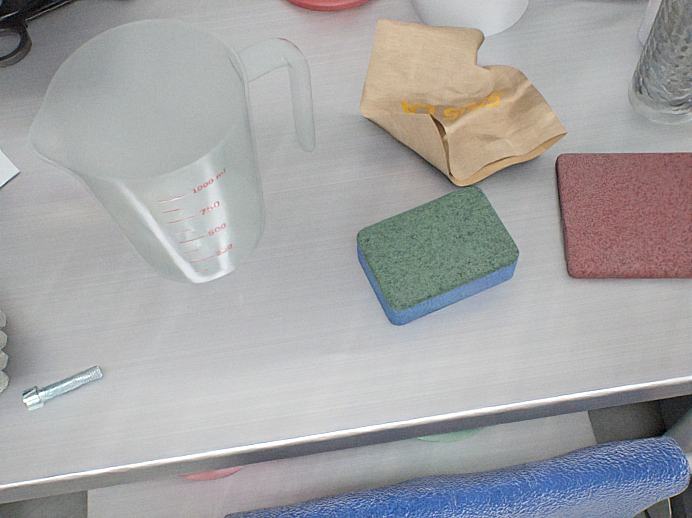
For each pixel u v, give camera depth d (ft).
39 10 2.299
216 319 1.836
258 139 2.066
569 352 1.749
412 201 1.952
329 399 1.732
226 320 1.834
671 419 4.105
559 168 1.937
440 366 1.752
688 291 1.799
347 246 1.904
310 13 2.259
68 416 1.749
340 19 2.241
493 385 1.725
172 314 1.849
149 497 3.926
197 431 1.717
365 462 3.943
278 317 1.829
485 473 1.821
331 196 1.972
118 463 1.694
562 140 2.008
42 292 1.896
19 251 1.952
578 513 1.934
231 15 2.273
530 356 1.750
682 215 1.856
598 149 1.990
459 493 1.763
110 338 1.830
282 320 1.825
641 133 2.004
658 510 4.122
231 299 1.858
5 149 2.099
